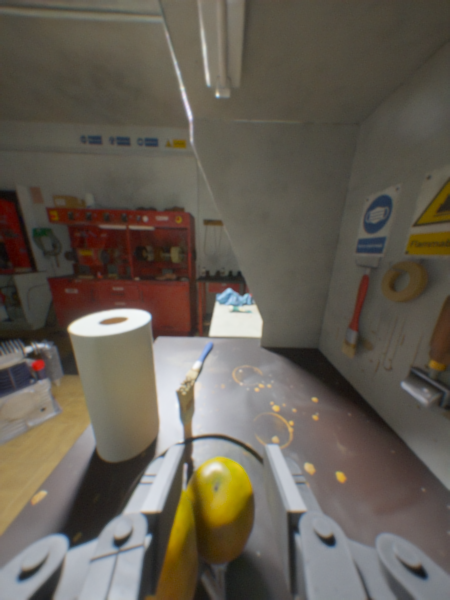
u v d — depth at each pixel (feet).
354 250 1.590
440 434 0.942
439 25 0.902
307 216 1.783
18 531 0.738
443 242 0.941
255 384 1.569
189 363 1.831
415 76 1.121
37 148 7.949
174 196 8.610
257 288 1.982
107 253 8.255
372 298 1.393
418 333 1.058
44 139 7.982
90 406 0.891
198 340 2.299
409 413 1.099
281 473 0.247
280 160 1.652
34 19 4.302
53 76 5.702
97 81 5.812
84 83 5.900
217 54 0.942
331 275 1.943
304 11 0.859
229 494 0.635
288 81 1.204
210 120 1.569
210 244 9.220
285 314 2.068
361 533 0.755
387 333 1.257
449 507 0.843
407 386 0.977
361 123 1.564
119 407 0.892
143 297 7.788
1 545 0.704
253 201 1.744
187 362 1.846
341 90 1.262
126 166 8.267
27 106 6.972
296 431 1.169
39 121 7.784
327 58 1.059
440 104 0.983
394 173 1.238
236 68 1.011
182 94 6.182
